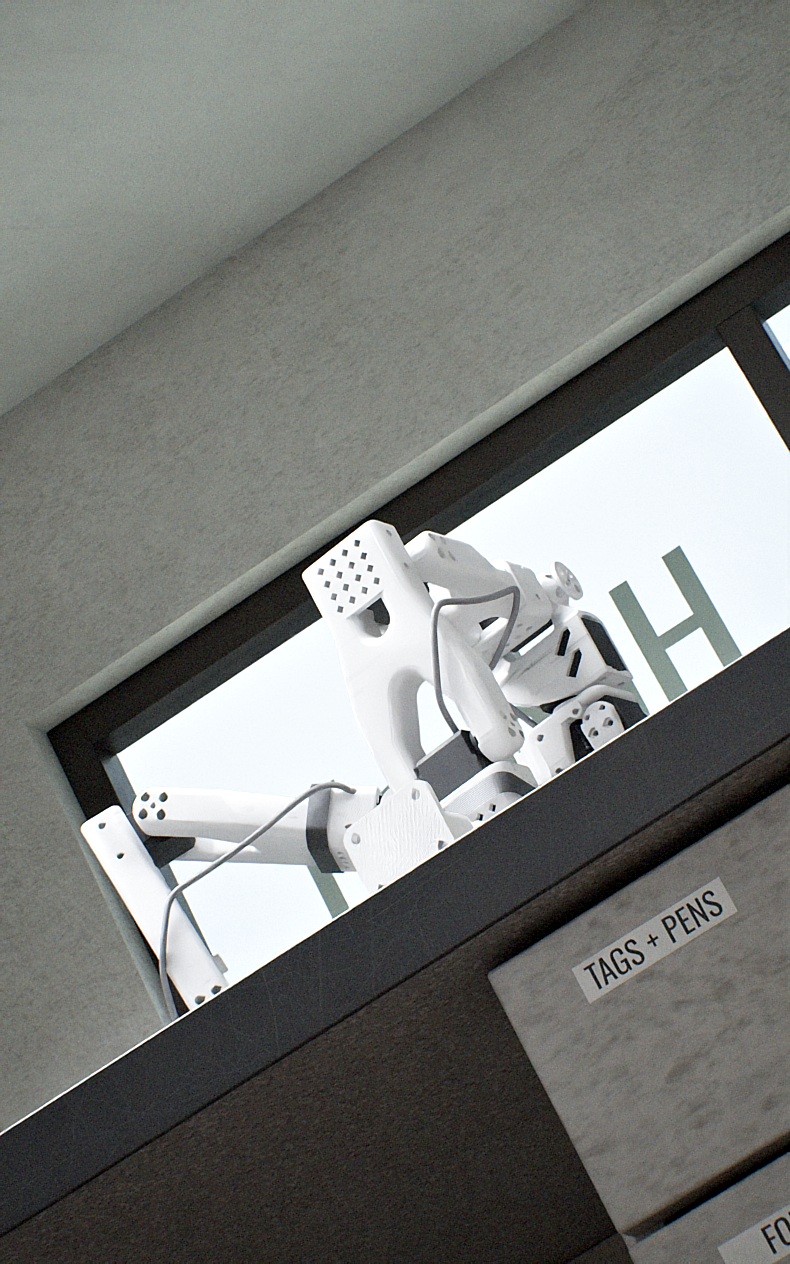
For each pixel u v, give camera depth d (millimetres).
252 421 3868
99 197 3718
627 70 3779
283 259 3900
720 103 3724
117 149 3658
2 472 3986
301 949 1407
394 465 3783
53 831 3851
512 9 3763
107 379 3958
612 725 1827
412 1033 1449
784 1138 1345
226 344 3905
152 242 3837
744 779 1366
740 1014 1358
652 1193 1356
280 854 1903
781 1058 1347
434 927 1386
